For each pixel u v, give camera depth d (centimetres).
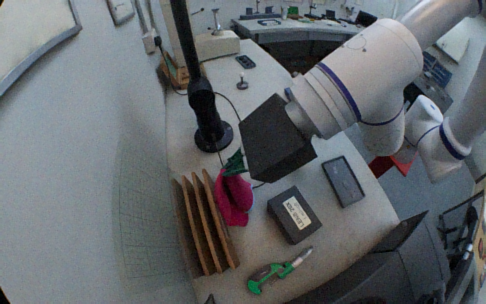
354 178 47.9
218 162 54.0
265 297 30.3
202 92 39.9
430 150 34.5
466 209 80.8
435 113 34.5
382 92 14.6
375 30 12.8
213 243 31.6
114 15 24.2
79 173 14.2
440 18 9.5
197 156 55.5
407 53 11.0
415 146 46.5
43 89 7.8
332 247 36.9
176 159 55.0
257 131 25.0
